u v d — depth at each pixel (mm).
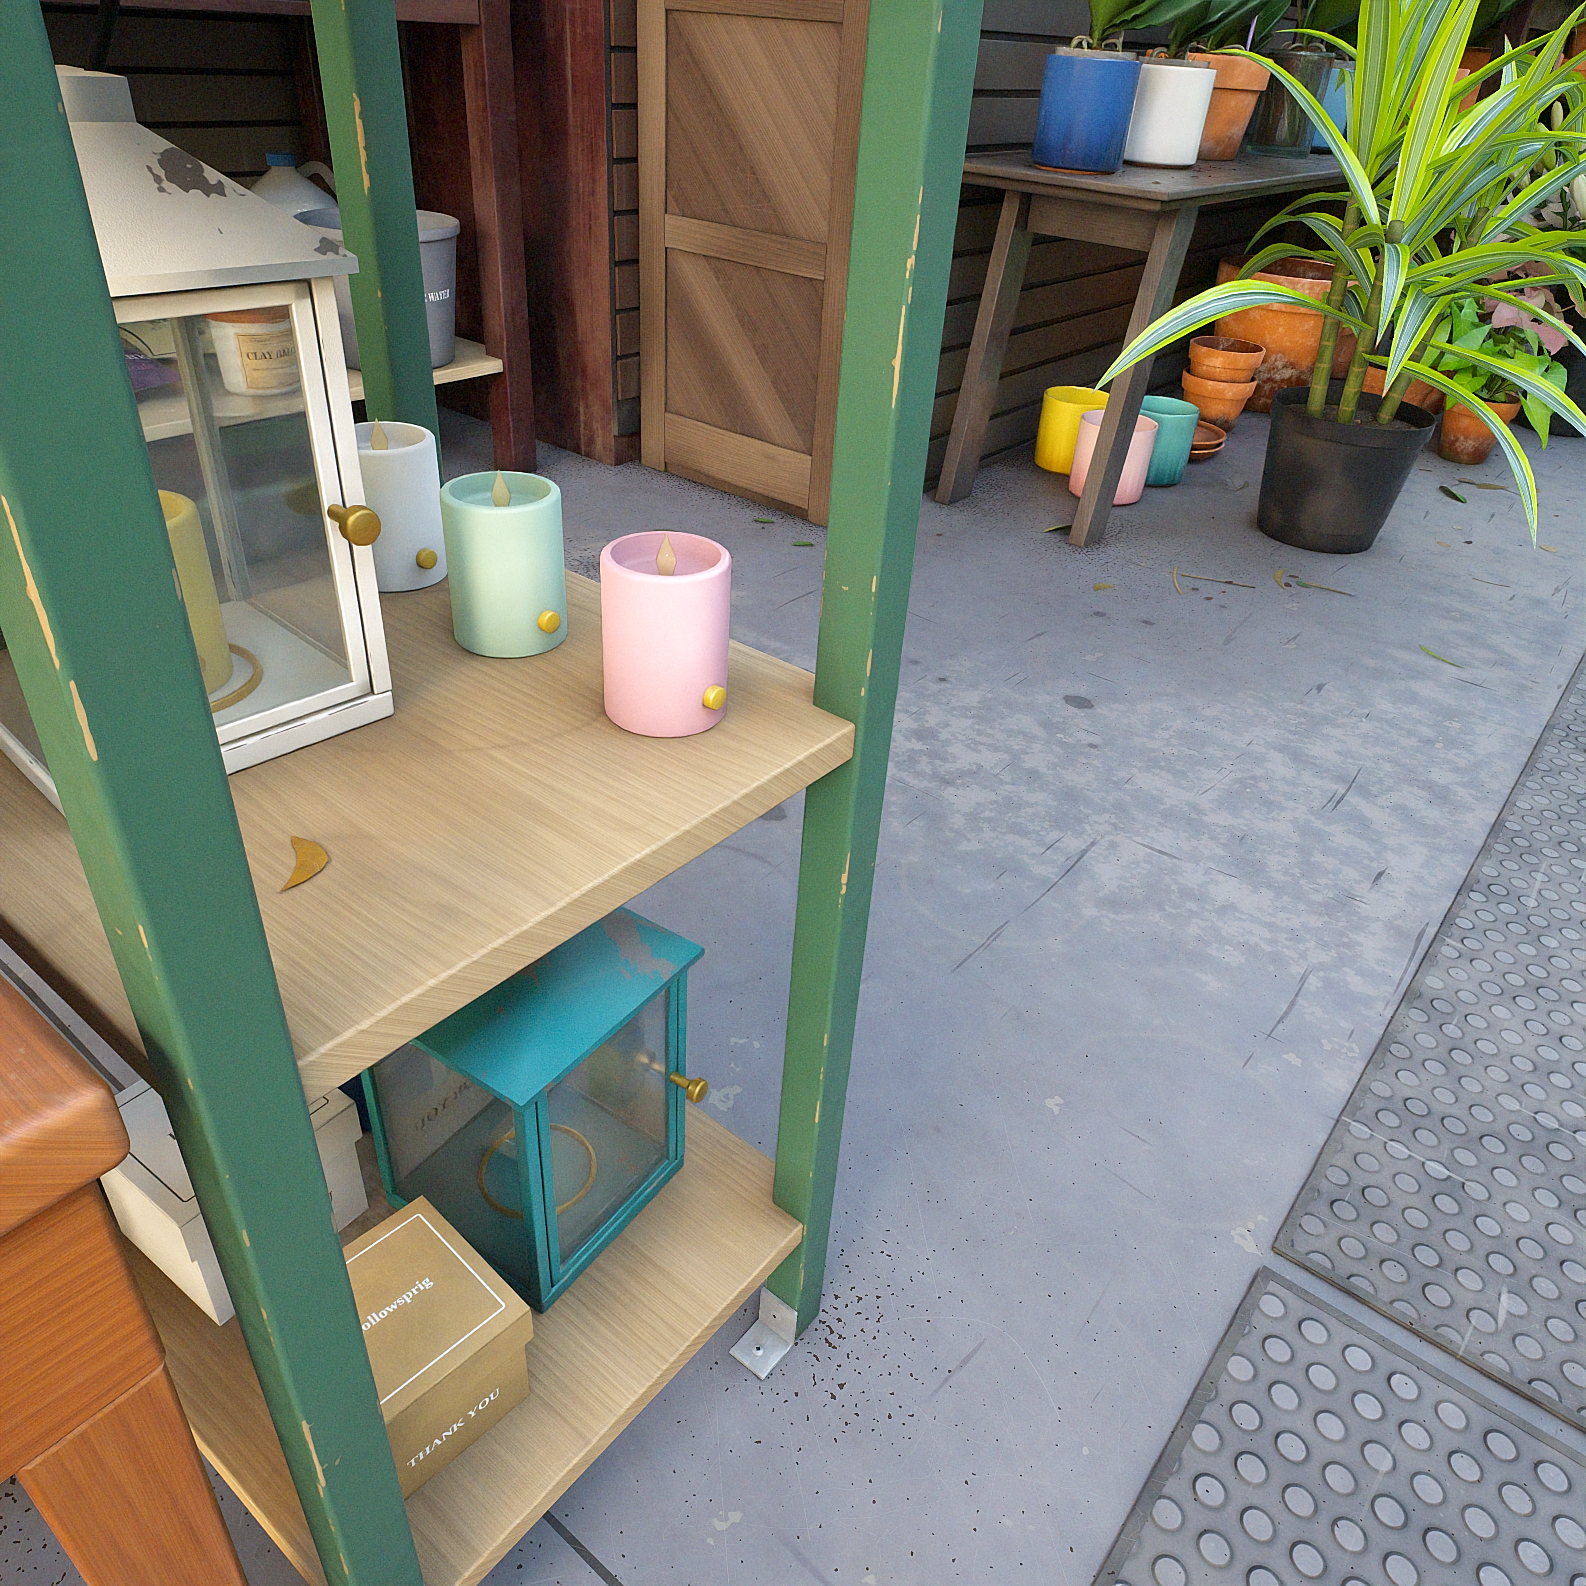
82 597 229
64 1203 295
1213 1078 975
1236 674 1610
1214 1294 806
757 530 1944
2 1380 301
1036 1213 852
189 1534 383
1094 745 1423
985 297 1970
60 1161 275
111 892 270
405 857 406
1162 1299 800
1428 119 1591
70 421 215
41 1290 299
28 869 388
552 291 2082
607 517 1950
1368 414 2042
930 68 370
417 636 545
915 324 416
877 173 395
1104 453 1912
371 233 573
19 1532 637
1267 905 1178
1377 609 1833
